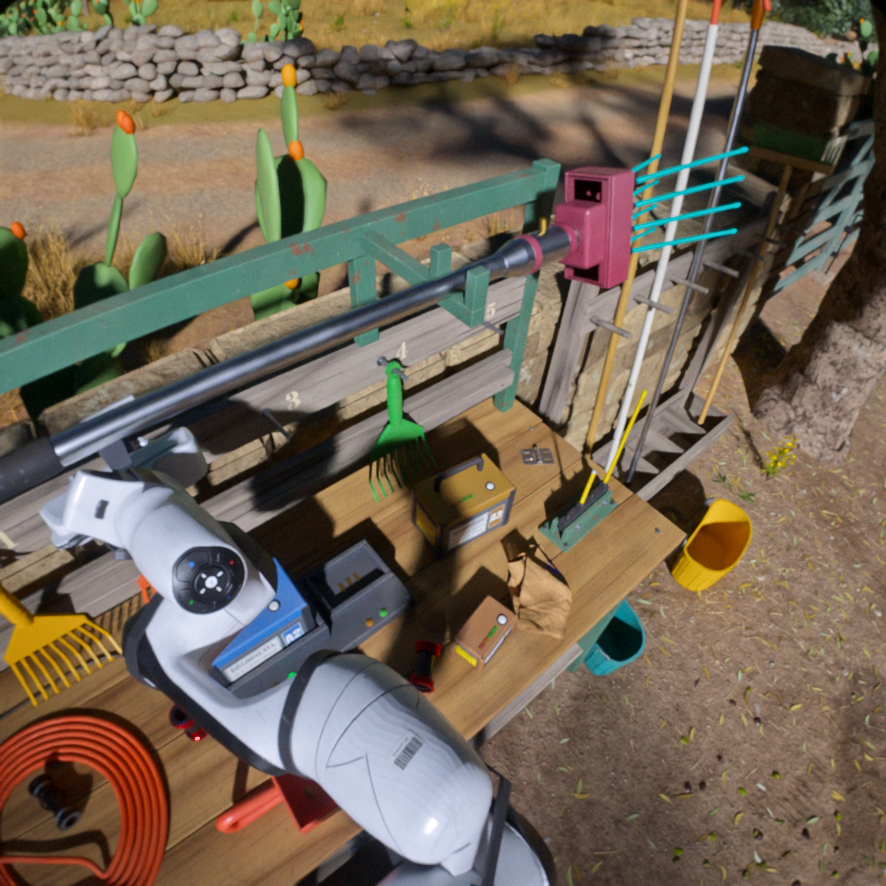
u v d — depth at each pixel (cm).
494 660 99.8
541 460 132.5
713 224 192.8
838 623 199.4
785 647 192.5
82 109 566.0
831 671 186.0
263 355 55.0
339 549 114.1
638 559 116.1
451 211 88.9
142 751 84.0
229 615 55.1
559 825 152.2
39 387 222.9
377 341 97.1
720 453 258.9
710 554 218.7
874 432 276.7
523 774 161.7
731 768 163.4
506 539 118.0
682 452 238.3
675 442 255.7
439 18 1139.9
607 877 142.7
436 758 37.9
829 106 198.5
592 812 154.8
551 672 164.1
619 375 219.9
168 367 122.3
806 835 148.3
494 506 110.9
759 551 221.4
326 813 75.2
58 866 71.2
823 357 237.4
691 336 243.8
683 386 265.7
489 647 95.6
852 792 156.7
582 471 132.4
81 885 70.0
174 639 52.2
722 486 244.6
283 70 164.3
